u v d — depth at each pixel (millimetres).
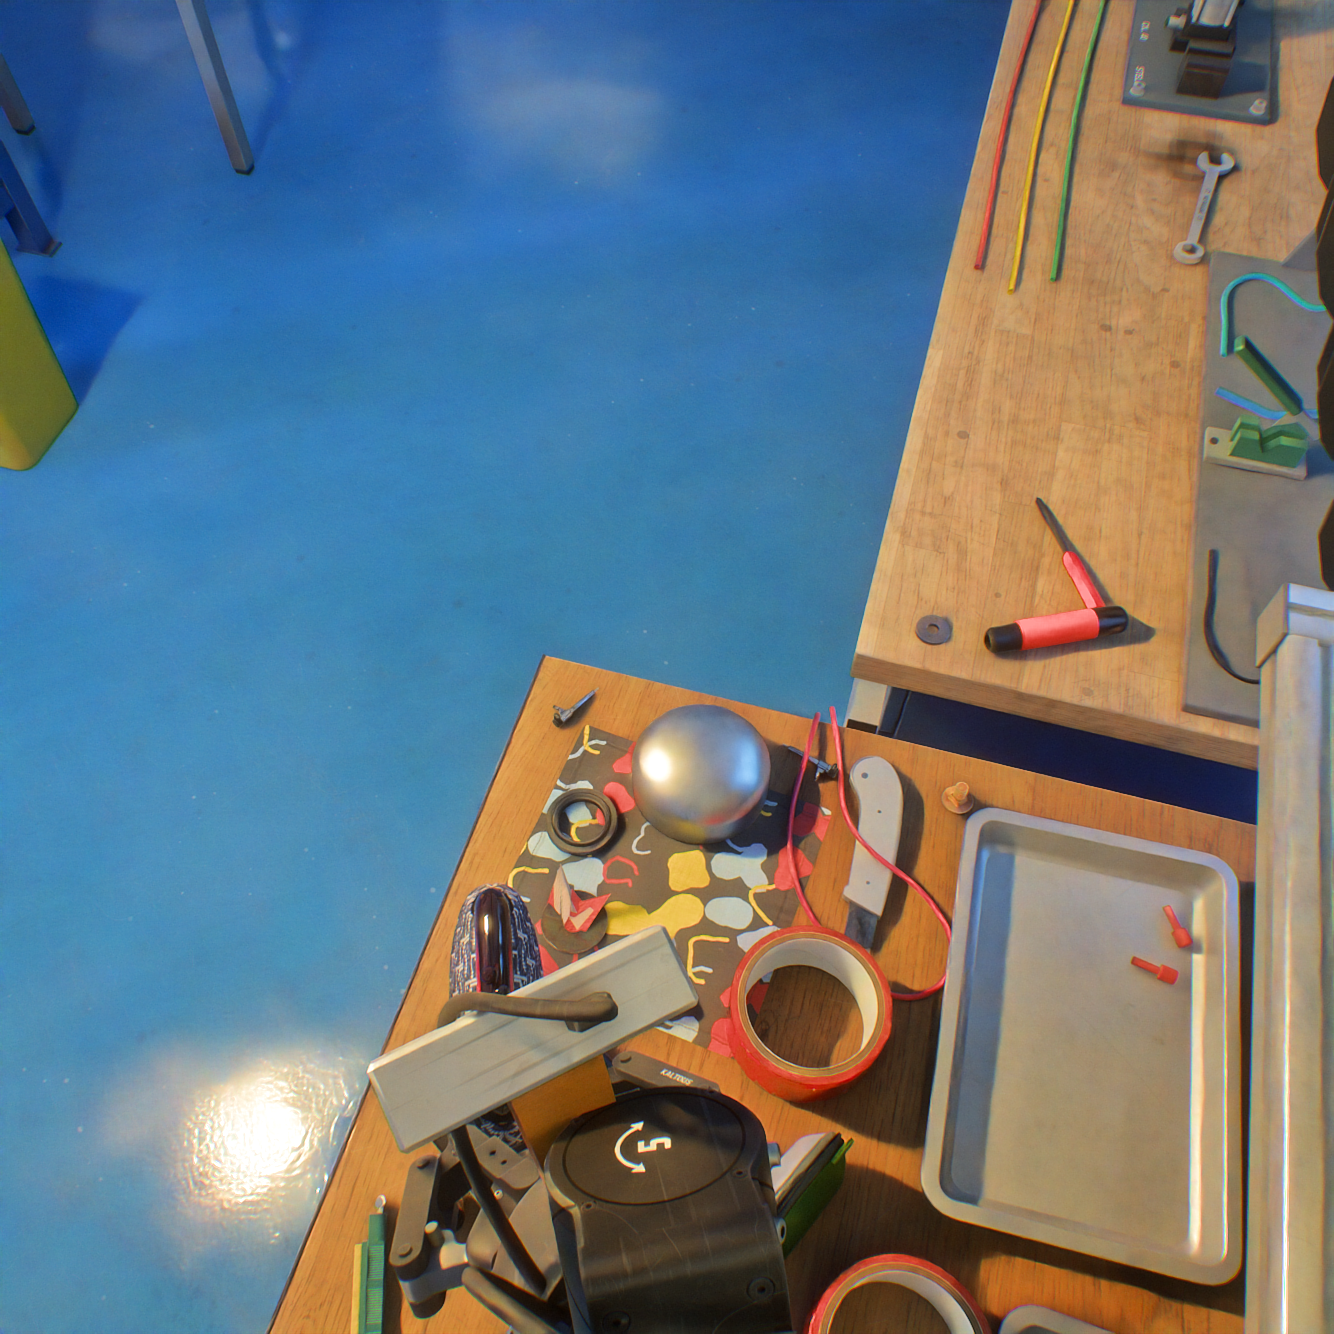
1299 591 697
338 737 2019
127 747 2012
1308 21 1535
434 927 891
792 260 2667
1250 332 1209
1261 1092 570
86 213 2776
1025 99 1448
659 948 337
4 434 2255
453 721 2034
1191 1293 757
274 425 2409
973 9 3211
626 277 2641
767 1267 273
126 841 1919
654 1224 282
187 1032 1754
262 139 2924
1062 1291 758
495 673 2086
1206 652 1002
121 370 2497
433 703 2054
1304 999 568
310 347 2529
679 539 2243
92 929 1840
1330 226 990
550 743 974
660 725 926
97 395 2458
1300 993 570
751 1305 275
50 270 2669
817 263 2661
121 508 2294
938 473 1127
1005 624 1006
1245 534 1070
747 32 3160
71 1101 1703
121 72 3083
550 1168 309
